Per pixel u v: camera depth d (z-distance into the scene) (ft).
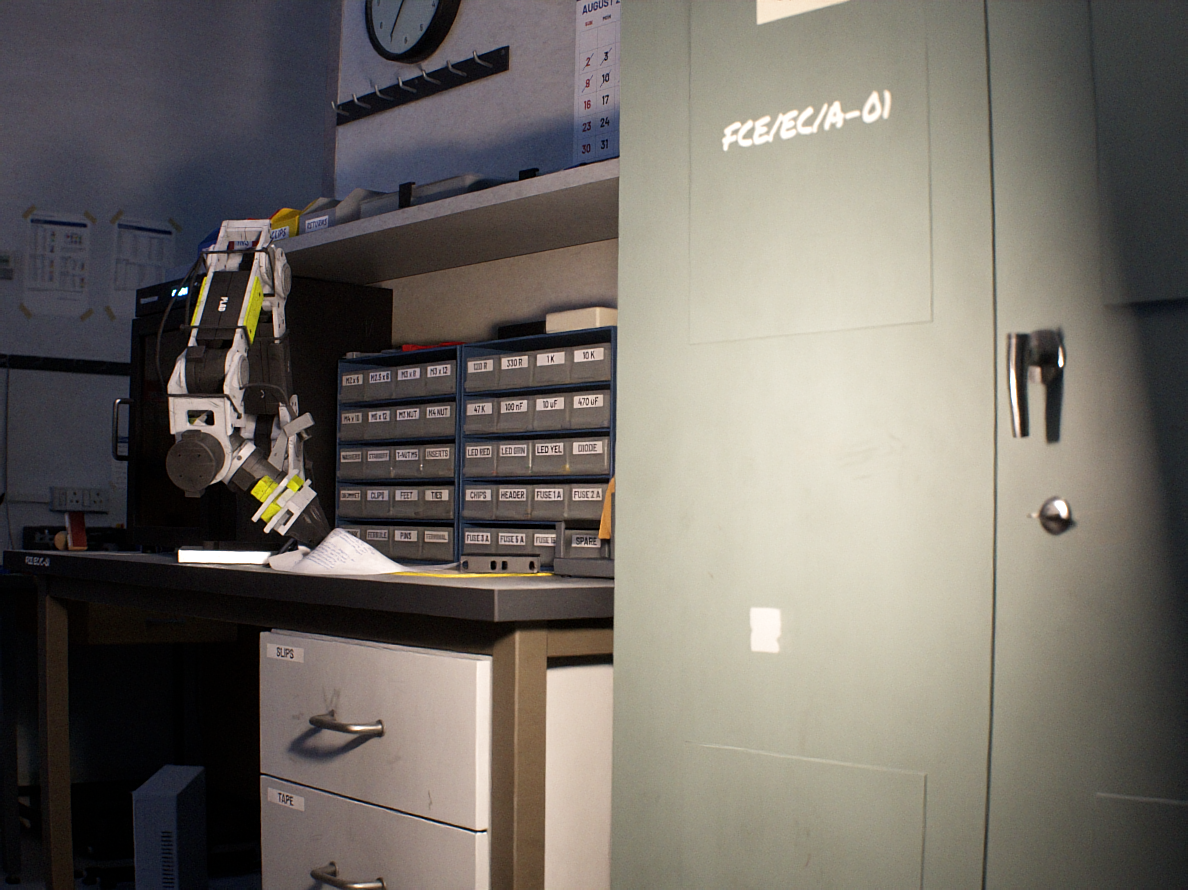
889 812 4.320
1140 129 3.804
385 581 5.497
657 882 4.995
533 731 5.253
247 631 15.091
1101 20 3.889
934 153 4.300
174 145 15.805
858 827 4.398
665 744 4.996
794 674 4.613
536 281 8.135
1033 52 4.057
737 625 4.789
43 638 8.196
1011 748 4.042
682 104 5.043
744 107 4.831
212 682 15.598
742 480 4.798
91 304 15.196
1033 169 4.056
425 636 5.621
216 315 6.532
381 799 5.691
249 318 6.528
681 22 5.058
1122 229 3.843
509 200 6.567
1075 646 3.914
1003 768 4.057
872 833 4.360
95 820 13.434
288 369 7.168
